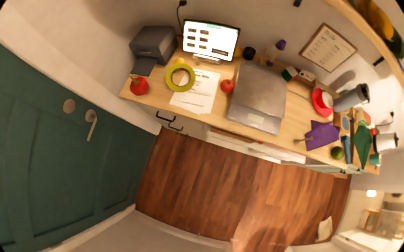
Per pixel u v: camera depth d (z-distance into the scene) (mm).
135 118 899
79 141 483
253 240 1111
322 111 495
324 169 926
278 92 488
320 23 273
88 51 369
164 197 1274
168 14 503
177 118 710
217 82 550
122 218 985
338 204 1091
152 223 1115
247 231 1147
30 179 205
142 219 1113
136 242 746
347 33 222
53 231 253
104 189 717
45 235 194
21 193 143
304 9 263
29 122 201
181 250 843
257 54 585
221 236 1148
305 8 257
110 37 442
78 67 344
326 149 463
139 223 1037
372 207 892
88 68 408
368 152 433
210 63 575
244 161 1335
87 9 251
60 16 170
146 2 433
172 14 500
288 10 304
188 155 1370
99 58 443
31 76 170
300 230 1080
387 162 537
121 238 709
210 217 1210
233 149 1260
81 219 487
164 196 1276
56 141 346
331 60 379
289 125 498
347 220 977
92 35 347
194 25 452
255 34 490
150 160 1368
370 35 68
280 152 858
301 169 1274
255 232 1137
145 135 1171
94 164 616
